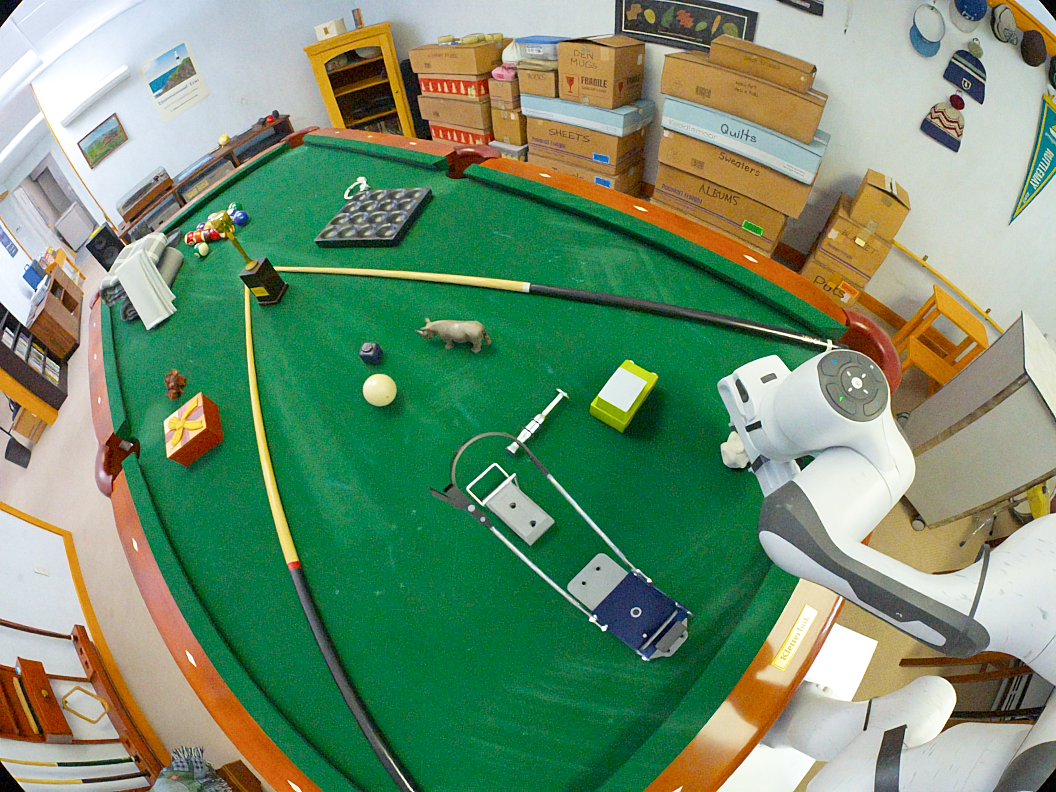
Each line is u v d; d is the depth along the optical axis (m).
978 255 0.944
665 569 0.489
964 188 0.811
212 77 1.520
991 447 0.654
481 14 1.630
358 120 2.397
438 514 0.547
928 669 0.737
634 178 1.995
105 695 0.581
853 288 1.379
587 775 0.340
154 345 0.789
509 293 0.758
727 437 0.581
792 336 0.645
